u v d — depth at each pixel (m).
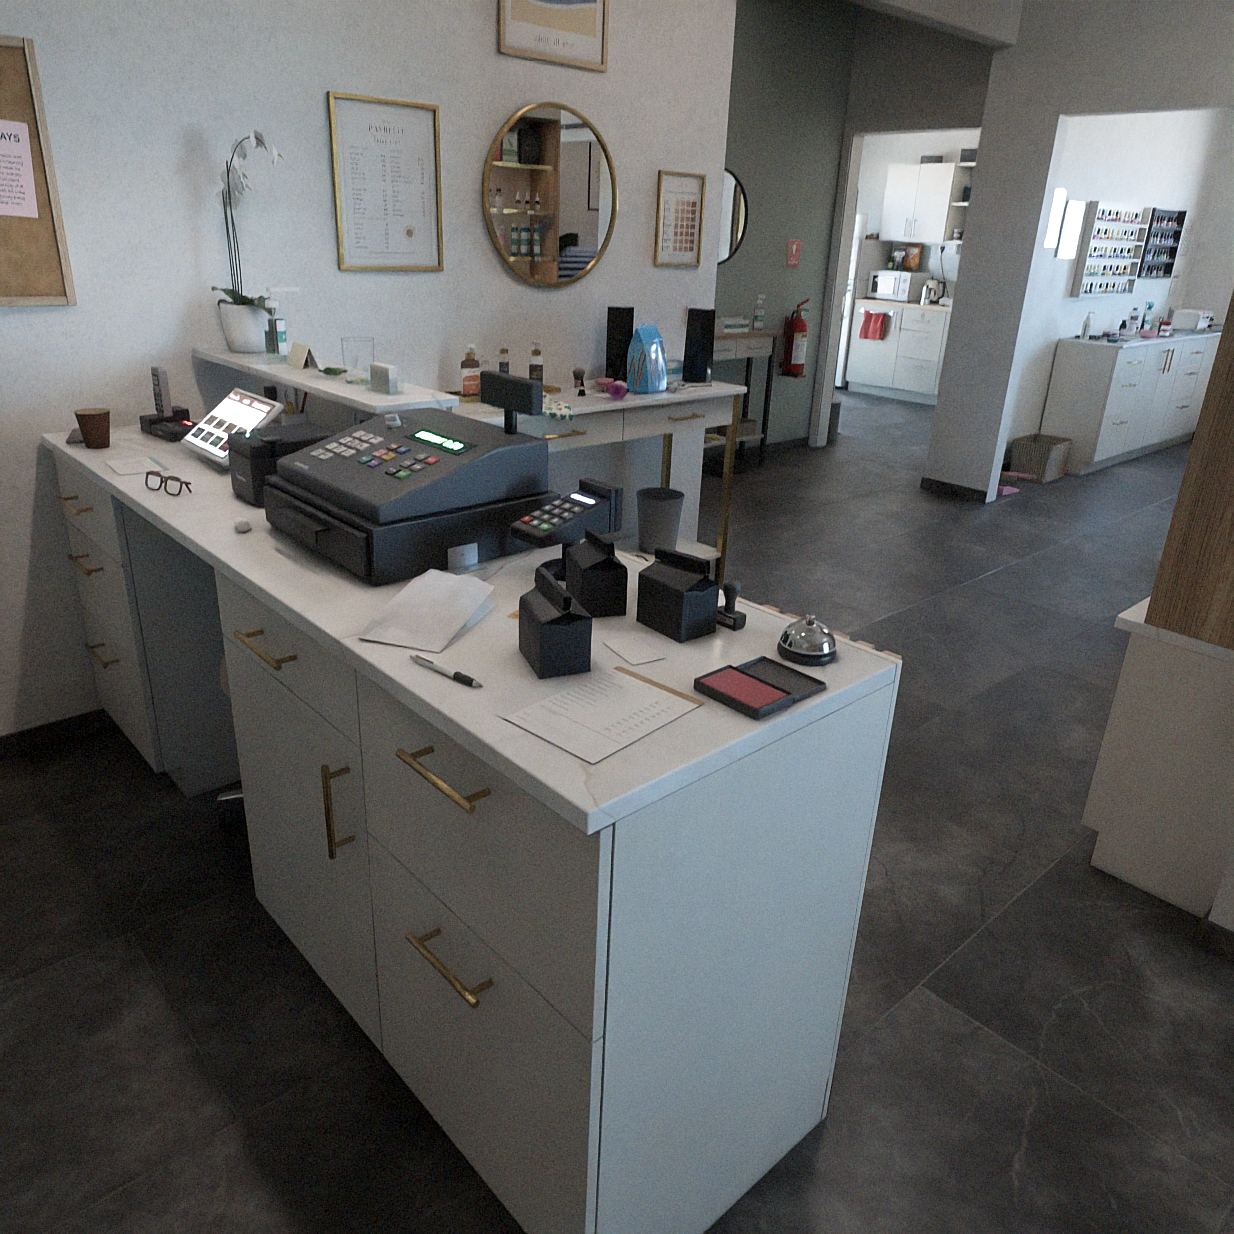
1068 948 2.098
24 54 2.206
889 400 9.149
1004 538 5.004
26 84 2.225
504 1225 1.469
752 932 1.280
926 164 8.732
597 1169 1.198
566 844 1.044
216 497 1.972
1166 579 2.101
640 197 3.588
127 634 2.325
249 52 2.537
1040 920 2.181
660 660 1.310
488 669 1.262
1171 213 7.014
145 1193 1.494
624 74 3.372
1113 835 2.323
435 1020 1.429
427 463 1.609
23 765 2.620
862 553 4.672
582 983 1.085
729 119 5.537
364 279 2.946
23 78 2.218
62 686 2.701
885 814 2.559
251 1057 1.743
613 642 1.355
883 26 5.898
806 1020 1.489
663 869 1.087
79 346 2.474
